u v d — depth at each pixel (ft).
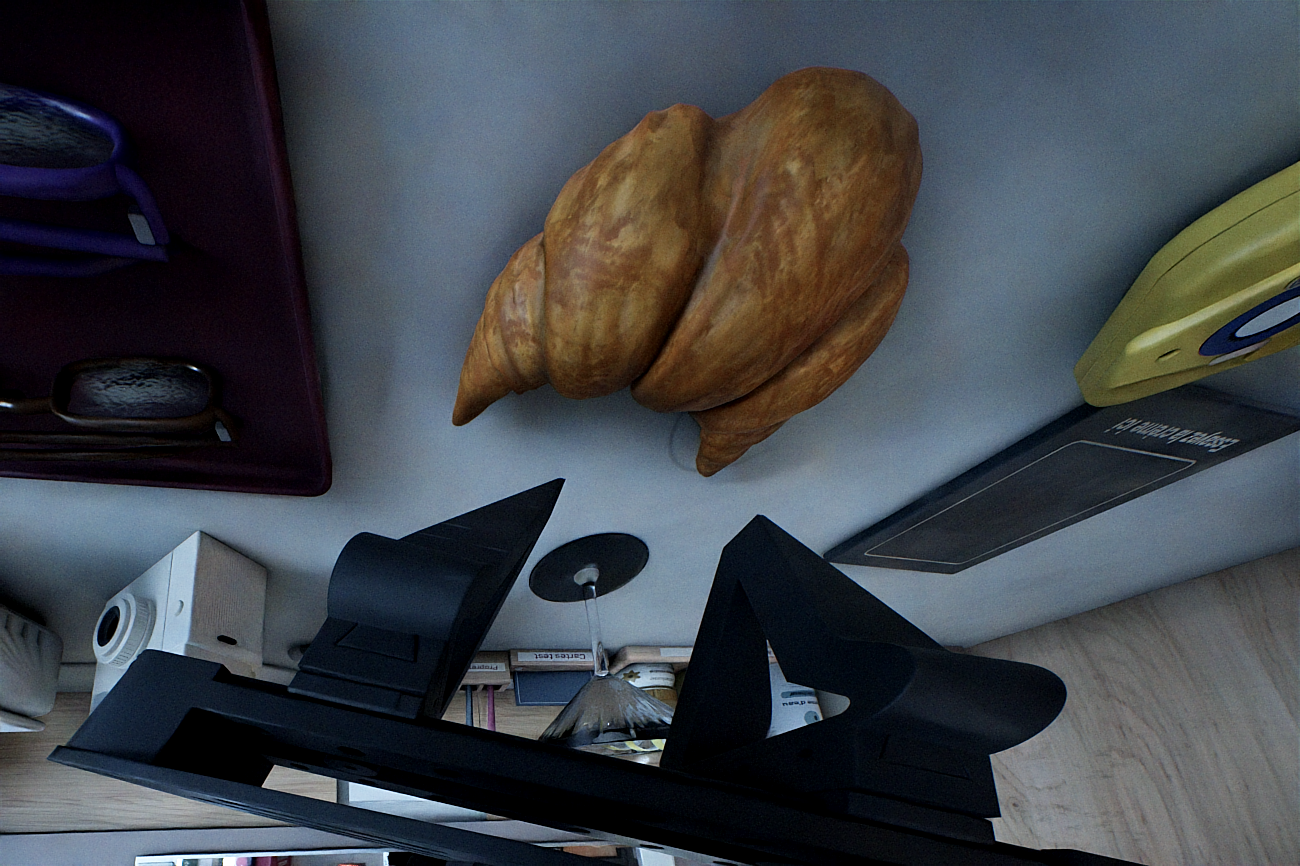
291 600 0.979
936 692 0.167
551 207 0.358
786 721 1.399
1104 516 0.766
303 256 0.384
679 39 0.281
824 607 0.222
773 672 1.441
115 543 0.766
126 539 0.756
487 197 0.351
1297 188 0.327
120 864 1.416
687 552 0.839
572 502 0.696
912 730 0.179
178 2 0.259
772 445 0.597
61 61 0.278
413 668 0.187
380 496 0.672
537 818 0.256
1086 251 0.396
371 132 0.316
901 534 0.768
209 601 0.729
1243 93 0.309
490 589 0.230
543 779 0.174
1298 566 0.880
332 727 0.179
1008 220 0.373
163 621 0.752
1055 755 1.216
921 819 0.171
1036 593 1.043
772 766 0.222
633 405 0.533
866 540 0.783
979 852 0.169
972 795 0.174
